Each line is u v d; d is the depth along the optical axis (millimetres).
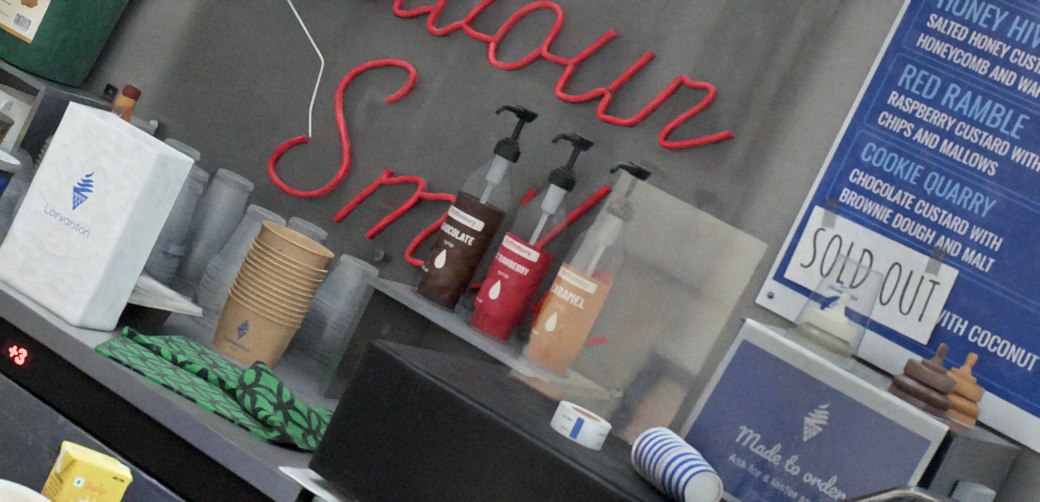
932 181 3384
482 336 3497
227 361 3491
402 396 2981
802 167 3490
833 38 3505
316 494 3026
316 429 3268
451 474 2926
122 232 3268
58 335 3229
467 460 2919
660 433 2949
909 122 3417
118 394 3160
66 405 3207
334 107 3869
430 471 2941
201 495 3071
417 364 3003
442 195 3735
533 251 3497
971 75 3386
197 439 3084
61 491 2115
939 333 3338
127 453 3142
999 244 3320
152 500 3105
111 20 4082
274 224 3635
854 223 3428
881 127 3436
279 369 3633
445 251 3562
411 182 3775
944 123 3392
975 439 3083
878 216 3413
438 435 2945
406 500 2950
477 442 2917
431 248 3587
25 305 3268
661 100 3581
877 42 3471
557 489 2852
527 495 2870
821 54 3510
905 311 3364
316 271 3561
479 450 2913
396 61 3826
